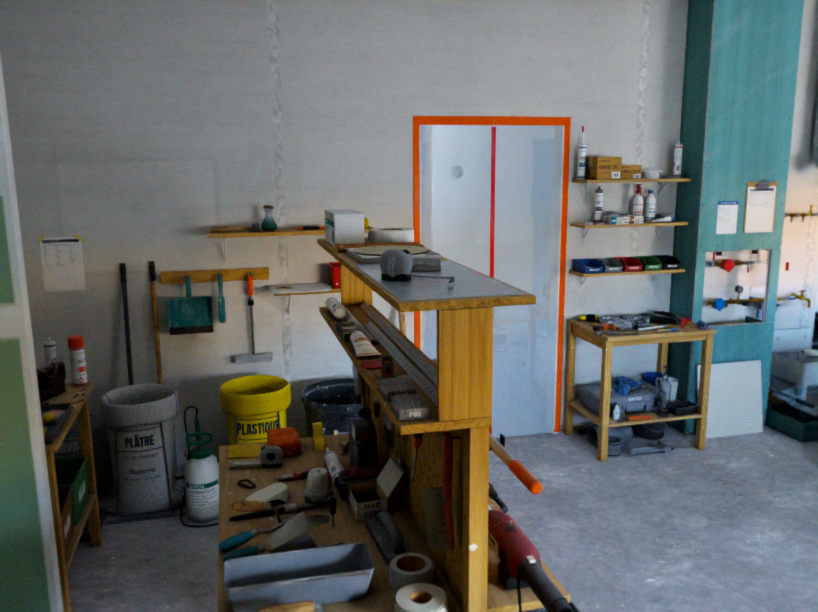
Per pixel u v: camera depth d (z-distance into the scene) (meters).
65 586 2.828
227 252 4.232
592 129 4.657
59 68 3.840
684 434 4.964
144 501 3.801
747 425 4.958
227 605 1.780
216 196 4.159
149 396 4.037
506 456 1.823
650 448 4.663
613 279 4.897
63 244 4.004
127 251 4.094
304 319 4.420
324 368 4.509
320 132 4.237
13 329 2.505
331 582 1.756
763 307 5.159
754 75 4.567
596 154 4.697
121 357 4.194
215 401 4.378
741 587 3.187
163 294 4.187
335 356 4.513
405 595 1.726
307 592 1.751
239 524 2.178
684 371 4.917
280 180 4.231
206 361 4.320
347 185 4.334
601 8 4.522
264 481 2.470
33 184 3.912
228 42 4.022
